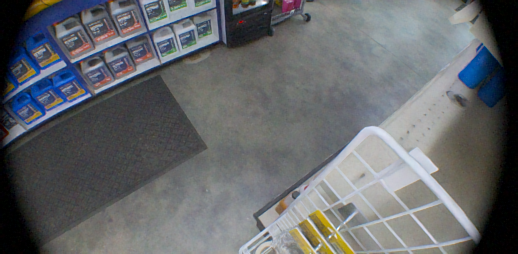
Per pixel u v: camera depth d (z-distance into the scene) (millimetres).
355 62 2201
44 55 1282
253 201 1439
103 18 1373
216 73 2016
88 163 1496
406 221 336
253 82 1983
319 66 2137
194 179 1494
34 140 1549
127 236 1274
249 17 1960
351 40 2391
